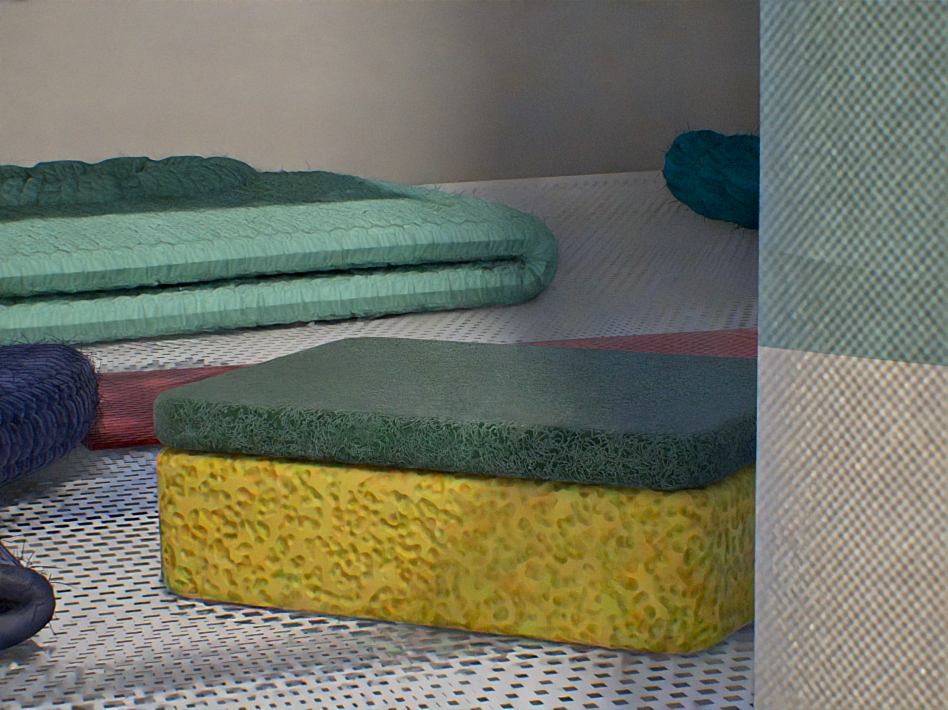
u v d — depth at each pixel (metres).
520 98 1.054
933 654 0.208
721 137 0.899
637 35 1.065
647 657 0.373
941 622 0.207
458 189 1.005
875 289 0.208
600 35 1.060
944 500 0.206
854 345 0.210
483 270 0.687
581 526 0.363
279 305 0.661
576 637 0.367
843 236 0.209
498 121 1.053
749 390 0.387
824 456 0.214
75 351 0.517
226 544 0.393
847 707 0.215
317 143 1.032
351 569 0.383
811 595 0.217
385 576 0.380
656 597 0.359
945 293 0.203
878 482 0.210
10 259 0.635
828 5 0.208
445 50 1.042
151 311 0.649
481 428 0.369
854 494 0.212
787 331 0.215
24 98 0.995
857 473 0.211
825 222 0.211
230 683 0.356
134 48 1.004
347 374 0.411
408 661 0.364
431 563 0.376
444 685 0.352
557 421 0.368
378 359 0.425
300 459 0.387
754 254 0.810
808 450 0.215
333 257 0.666
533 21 1.051
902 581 0.209
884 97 0.205
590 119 1.065
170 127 1.013
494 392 0.392
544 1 1.051
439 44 1.041
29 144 0.998
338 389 0.398
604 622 0.364
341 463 0.383
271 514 0.388
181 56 1.010
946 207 0.202
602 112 1.066
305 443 0.383
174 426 0.394
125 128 1.008
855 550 0.212
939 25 0.200
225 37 1.014
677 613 0.359
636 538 0.359
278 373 0.414
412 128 1.043
